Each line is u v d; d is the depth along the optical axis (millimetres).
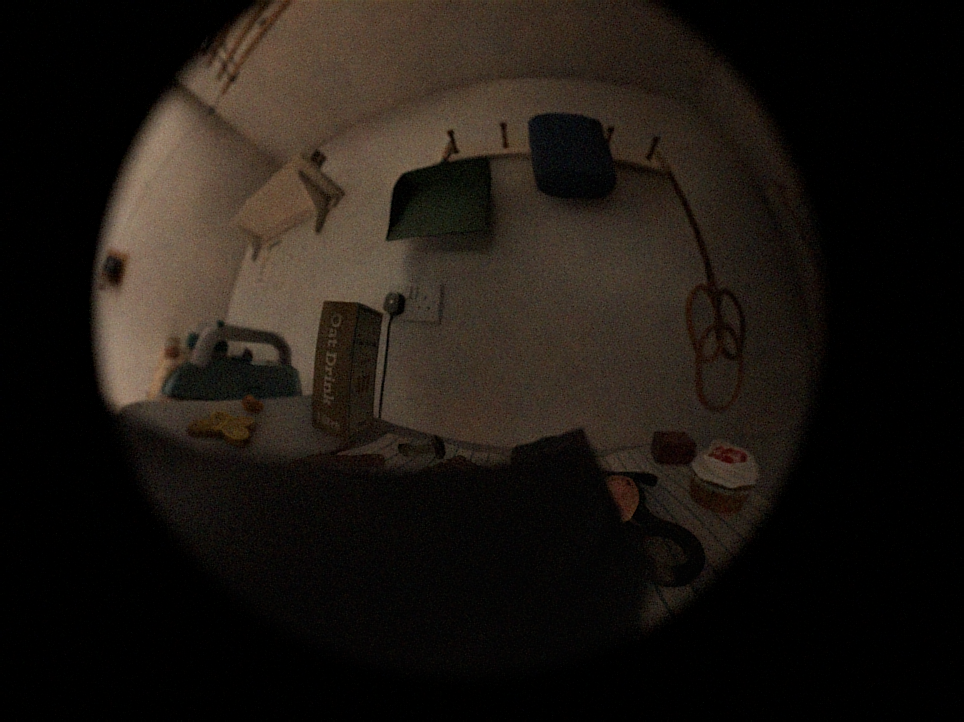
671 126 350
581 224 385
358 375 239
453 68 607
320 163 540
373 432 251
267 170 1010
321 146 1023
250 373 230
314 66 439
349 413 213
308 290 576
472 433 352
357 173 676
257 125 651
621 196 370
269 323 633
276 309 632
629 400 284
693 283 278
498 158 481
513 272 403
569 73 521
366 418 251
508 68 579
